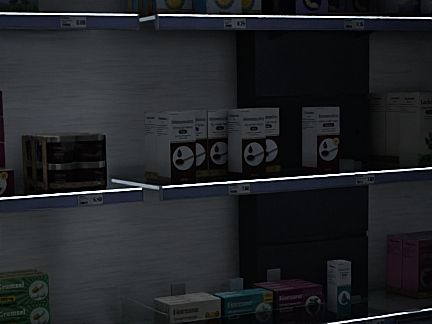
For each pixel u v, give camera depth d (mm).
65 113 2040
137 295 2163
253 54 2130
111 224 2115
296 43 2165
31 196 1767
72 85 2039
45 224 2051
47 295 1870
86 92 2054
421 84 2427
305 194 2224
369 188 2398
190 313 1955
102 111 2075
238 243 2257
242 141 1969
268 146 2074
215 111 2009
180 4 1935
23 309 1852
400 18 2068
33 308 1861
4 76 1975
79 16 1765
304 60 2180
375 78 2366
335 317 2134
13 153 2003
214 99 2185
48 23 1742
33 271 1914
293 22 1958
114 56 2071
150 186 1922
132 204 2131
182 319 1949
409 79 2410
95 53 2052
